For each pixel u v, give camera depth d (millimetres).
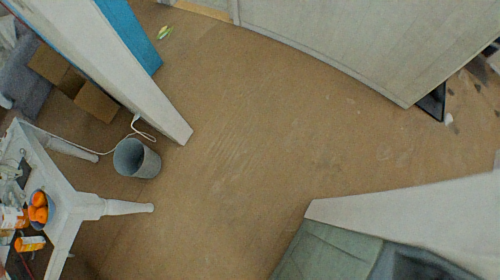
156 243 1194
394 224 381
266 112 1443
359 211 582
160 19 1758
